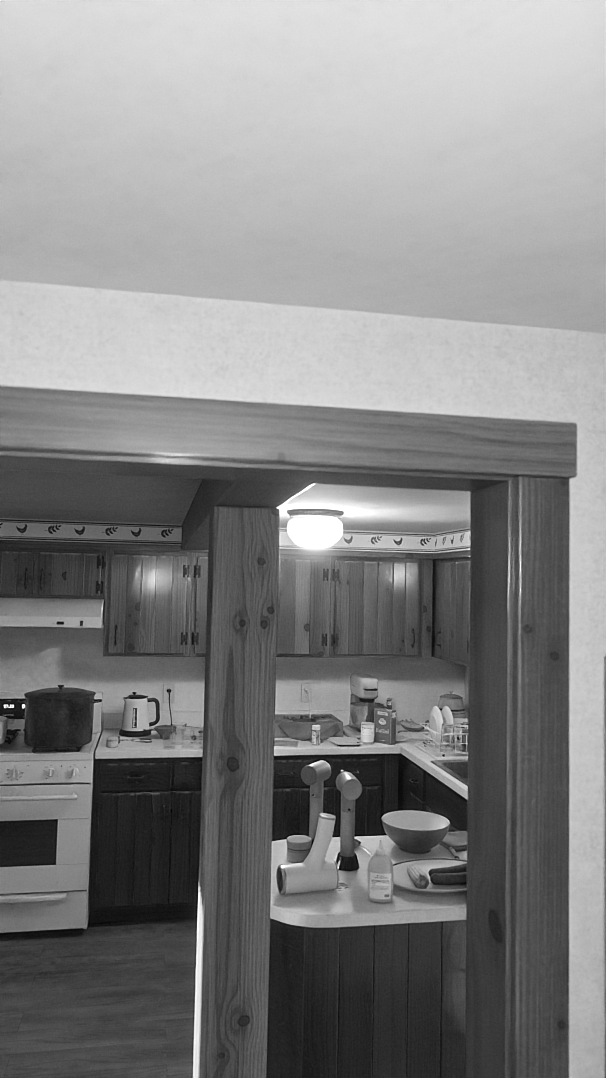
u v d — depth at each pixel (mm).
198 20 469
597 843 978
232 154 614
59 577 4366
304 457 915
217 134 587
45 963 3670
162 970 3629
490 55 494
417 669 5055
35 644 4632
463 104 544
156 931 4032
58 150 614
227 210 707
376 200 682
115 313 905
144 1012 3272
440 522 4009
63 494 3090
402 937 2176
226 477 1013
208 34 481
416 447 941
